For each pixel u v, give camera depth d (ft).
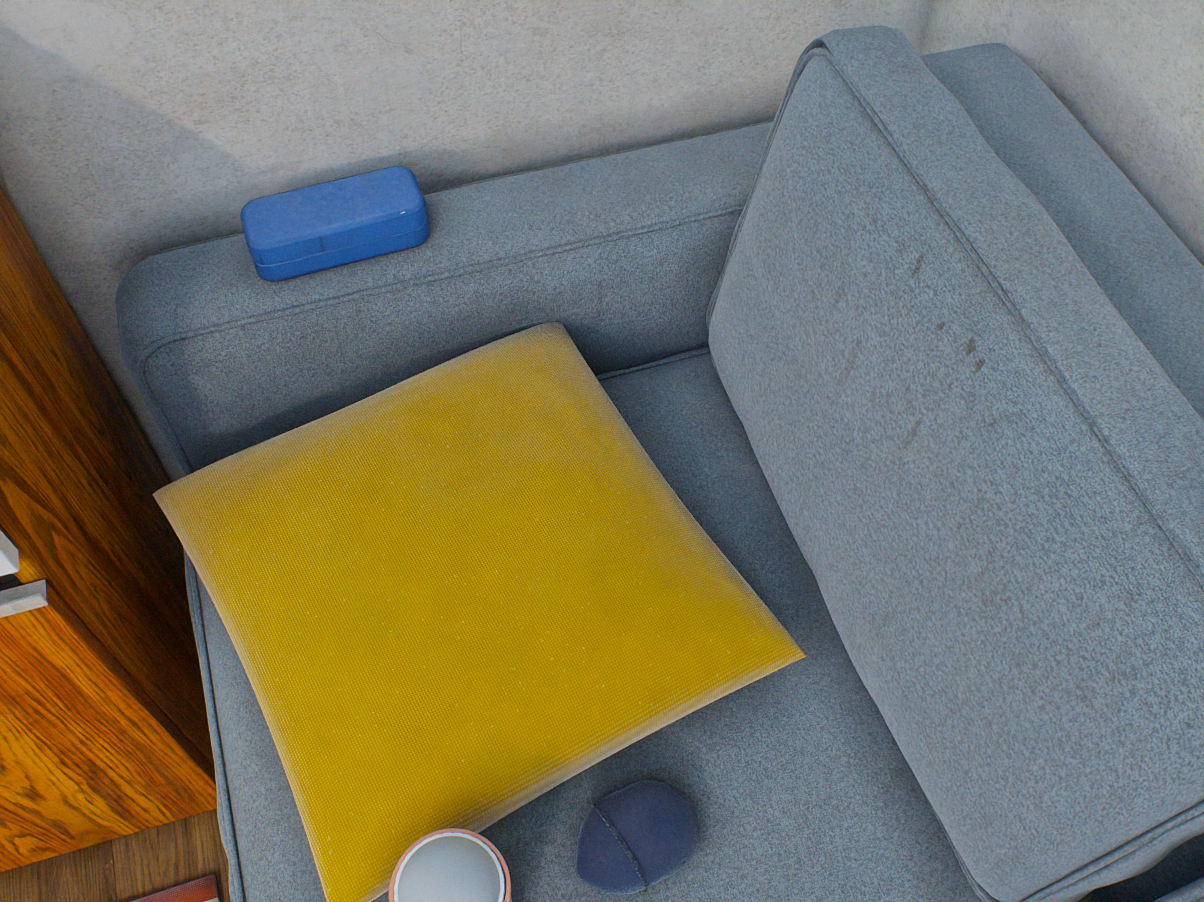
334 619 2.718
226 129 3.164
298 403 3.422
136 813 3.701
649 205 3.379
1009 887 2.516
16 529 2.426
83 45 2.811
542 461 2.984
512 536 2.838
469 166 3.580
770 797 2.839
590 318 3.543
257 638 2.759
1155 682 1.926
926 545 2.498
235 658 3.068
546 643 2.697
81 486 3.035
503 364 3.245
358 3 2.978
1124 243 2.627
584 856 2.652
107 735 3.162
